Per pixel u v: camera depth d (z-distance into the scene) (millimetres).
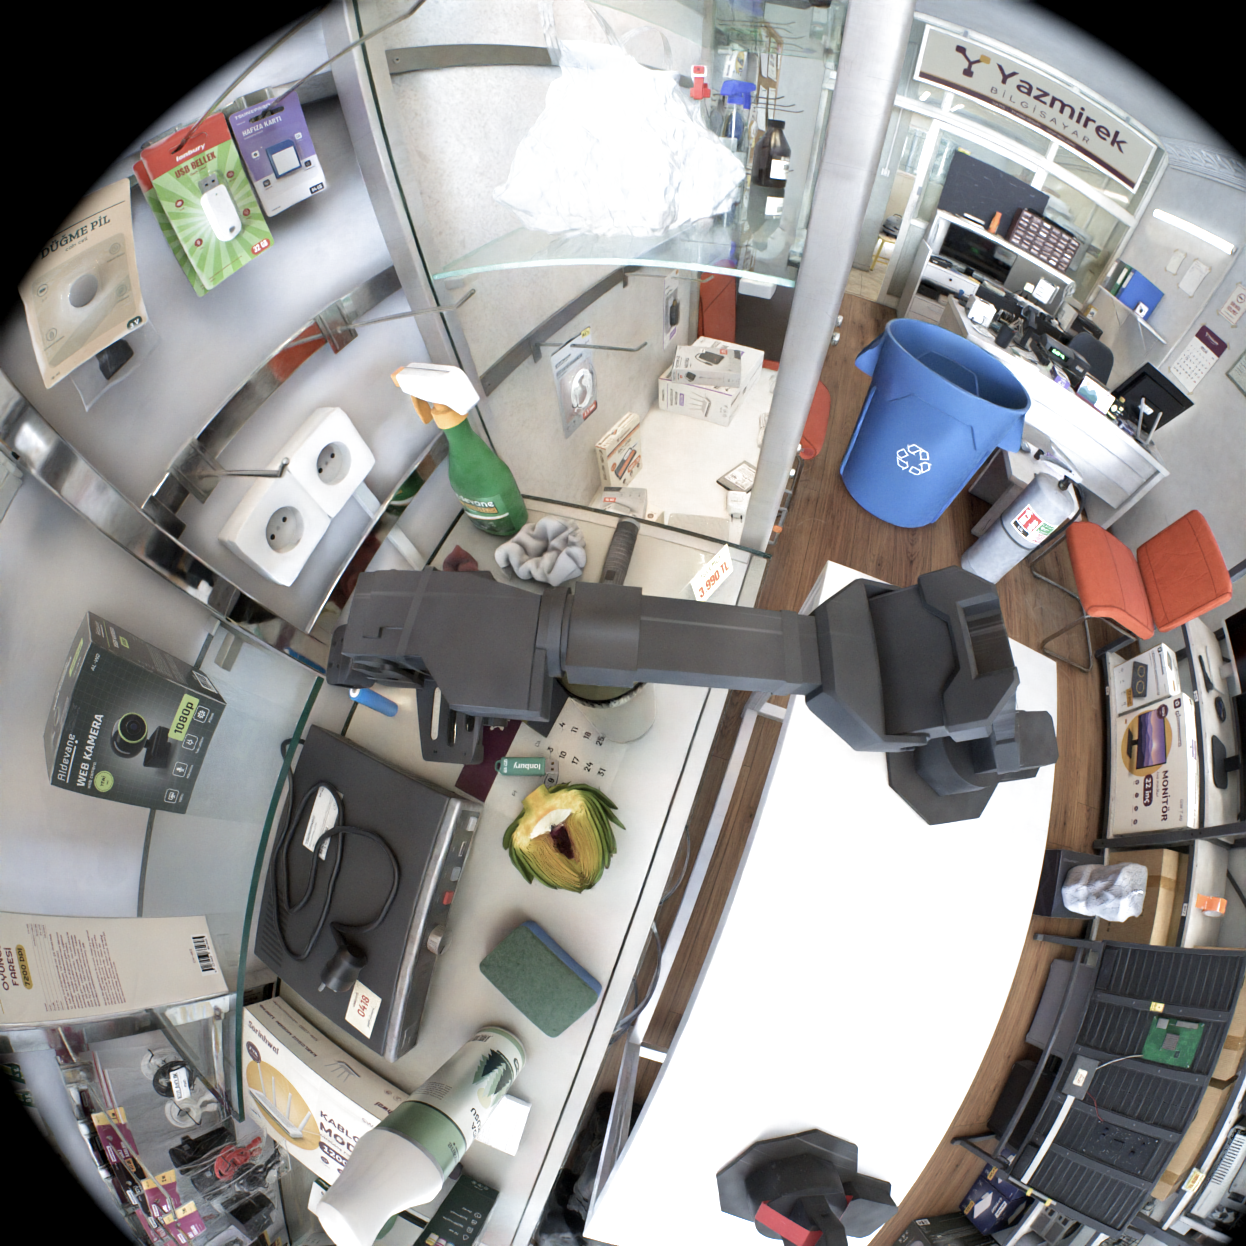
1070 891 1057
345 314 203
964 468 1314
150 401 91
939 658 212
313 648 333
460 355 317
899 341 1241
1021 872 480
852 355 2232
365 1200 69
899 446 1346
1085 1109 527
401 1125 136
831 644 219
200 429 139
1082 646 1582
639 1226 299
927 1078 385
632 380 772
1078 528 1267
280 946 265
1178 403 890
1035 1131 629
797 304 206
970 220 1429
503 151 176
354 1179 79
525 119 154
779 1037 419
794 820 507
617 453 737
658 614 212
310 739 334
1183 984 490
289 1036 239
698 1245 283
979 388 1266
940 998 427
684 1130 371
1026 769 517
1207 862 691
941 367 1309
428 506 467
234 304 111
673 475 861
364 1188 76
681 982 1163
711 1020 427
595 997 299
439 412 304
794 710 550
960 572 208
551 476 642
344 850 304
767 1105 384
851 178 109
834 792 518
